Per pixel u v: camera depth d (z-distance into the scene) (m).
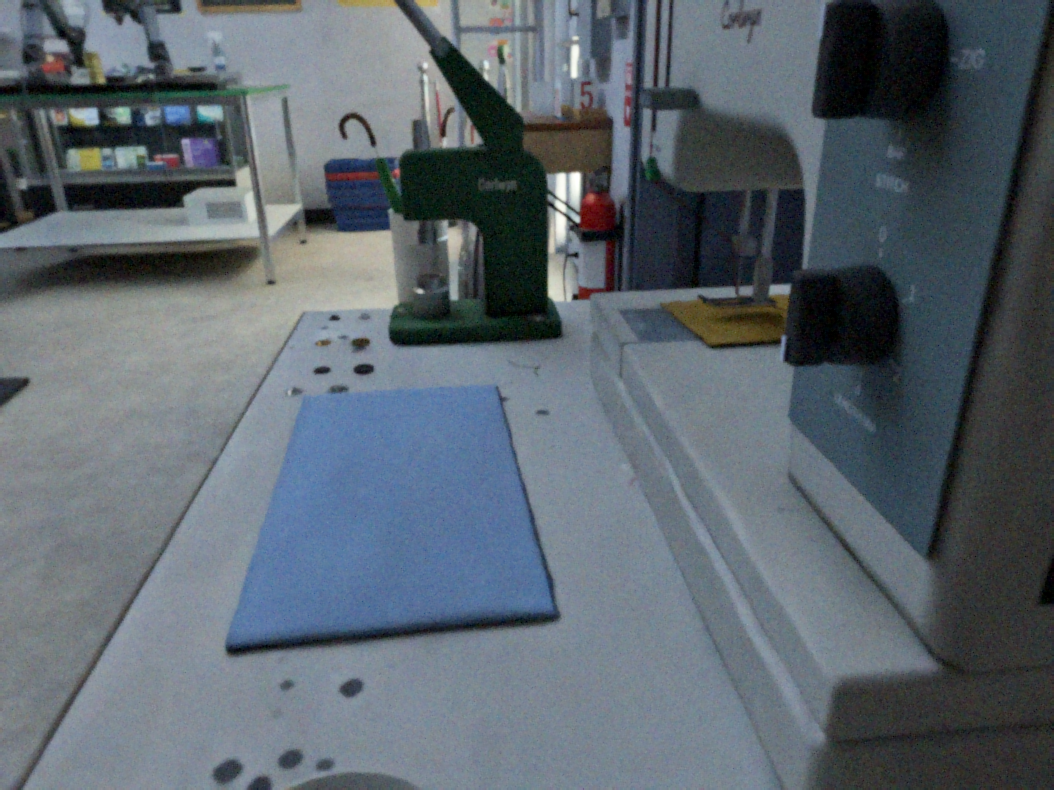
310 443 0.523
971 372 0.193
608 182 2.438
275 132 5.047
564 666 0.335
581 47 2.473
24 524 1.878
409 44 4.908
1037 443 0.192
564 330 0.746
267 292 3.732
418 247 2.908
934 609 0.218
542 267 0.726
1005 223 0.180
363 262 4.253
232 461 0.513
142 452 2.215
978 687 0.223
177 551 0.419
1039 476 0.196
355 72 4.946
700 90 0.385
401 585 0.380
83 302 3.630
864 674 0.220
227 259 4.374
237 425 0.567
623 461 0.503
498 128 0.667
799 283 0.226
